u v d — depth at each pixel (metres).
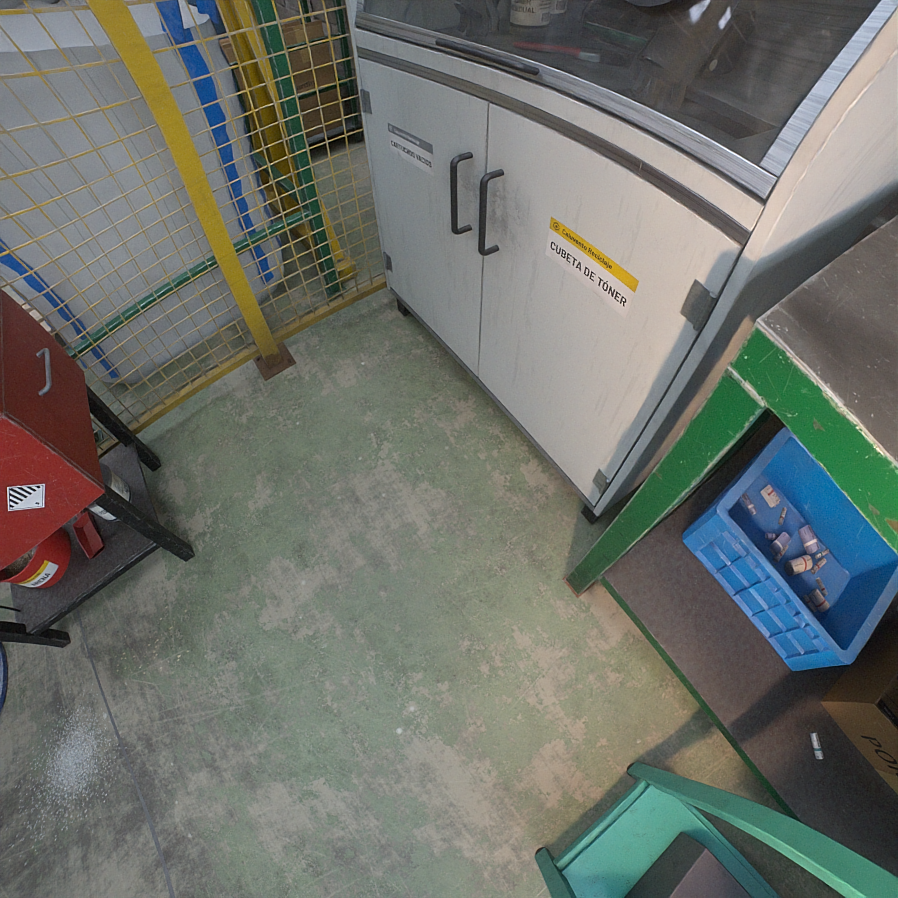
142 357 1.295
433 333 1.287
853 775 0.680
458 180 0.762
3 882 0.776
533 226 0.682
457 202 0.757
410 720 0.955
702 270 0.471
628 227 0.527
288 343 1.435
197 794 0.852
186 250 1.127
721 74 0.633
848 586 0.816
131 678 0.971
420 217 0.961
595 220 0.567
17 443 0.543
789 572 0.844
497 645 1.029
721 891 0.579
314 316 1.357
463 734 0.940
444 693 0.983
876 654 0.729
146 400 1.359
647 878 0.649
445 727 0.948
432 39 0.557
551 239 0.666
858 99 0.256
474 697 0.977
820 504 0.843
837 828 0.645
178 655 1.007
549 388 0.932
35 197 0.772
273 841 0.814
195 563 1.117
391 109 0.771
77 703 0.931
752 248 0.394
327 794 0.873
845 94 0.258
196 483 1.221
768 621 0.792
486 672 1.002
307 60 1.637
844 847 0.338
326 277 1.461
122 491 0.989
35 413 0.589
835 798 0.665
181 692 0.965
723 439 0.436
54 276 0.908
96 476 0.736
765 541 0.893
